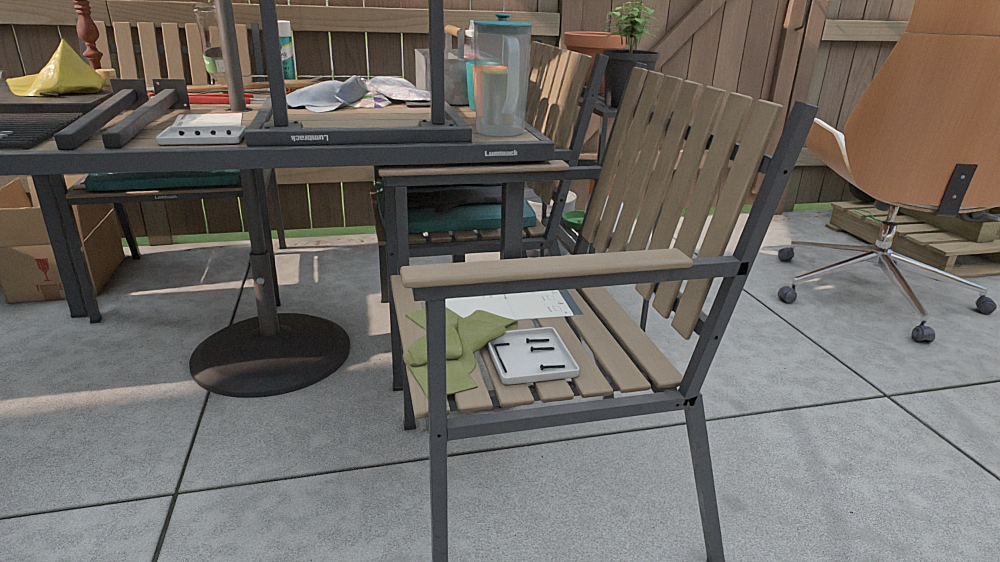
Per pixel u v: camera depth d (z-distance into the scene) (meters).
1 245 2.055
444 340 0.871
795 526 1.335
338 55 2.516
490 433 0.956
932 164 1.932
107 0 2.229
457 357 1.070
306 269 2.467
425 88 1.773
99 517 1.299
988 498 1.431
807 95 3.050
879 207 2.356
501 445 1.542
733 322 2.172
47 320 2.037
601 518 1.337
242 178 1.656
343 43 2.502
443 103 1.343
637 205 1.240
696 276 0.931
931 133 1.888
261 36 2.424
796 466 1.507
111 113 1.362
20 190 2.302
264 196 2.016
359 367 1.840
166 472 1.423
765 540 1.297
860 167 2.025
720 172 1.000
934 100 1.839
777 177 0.895
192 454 1.479
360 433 1.567
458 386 1.006
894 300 2.376
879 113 1.928
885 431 1.643
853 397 1.780
